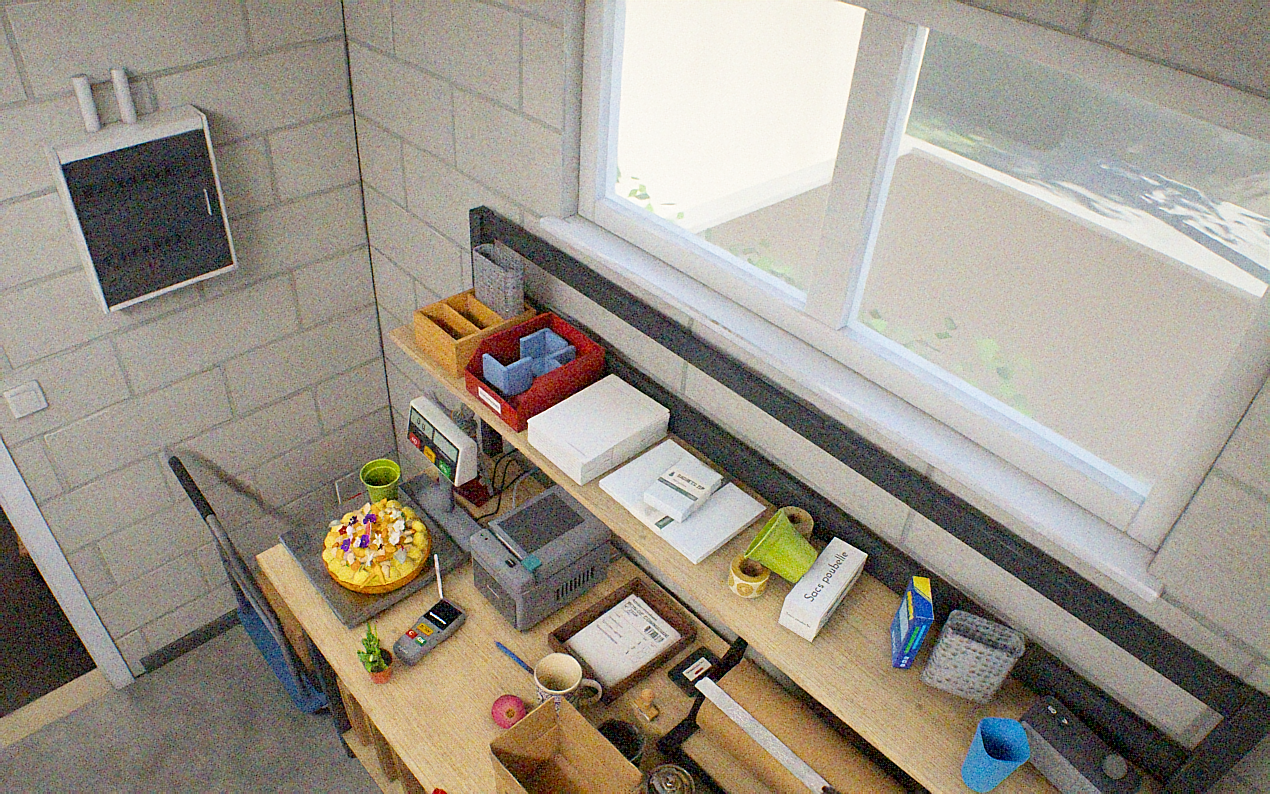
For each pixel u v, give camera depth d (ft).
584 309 5.674
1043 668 3.769
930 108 3.541
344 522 6.002
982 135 3.417
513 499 6.388
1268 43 2.343
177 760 7.673
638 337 5.360
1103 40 2.701
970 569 4.103
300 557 5.877
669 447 5.012
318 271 7.616
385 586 5.631
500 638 5.712
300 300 7.631
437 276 7.067
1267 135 2.554
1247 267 2.842
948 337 3.957
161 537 7.761
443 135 6.111
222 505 8.120
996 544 3.668
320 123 6.880
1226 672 3.253
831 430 4.176
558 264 5.310
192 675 8.429
